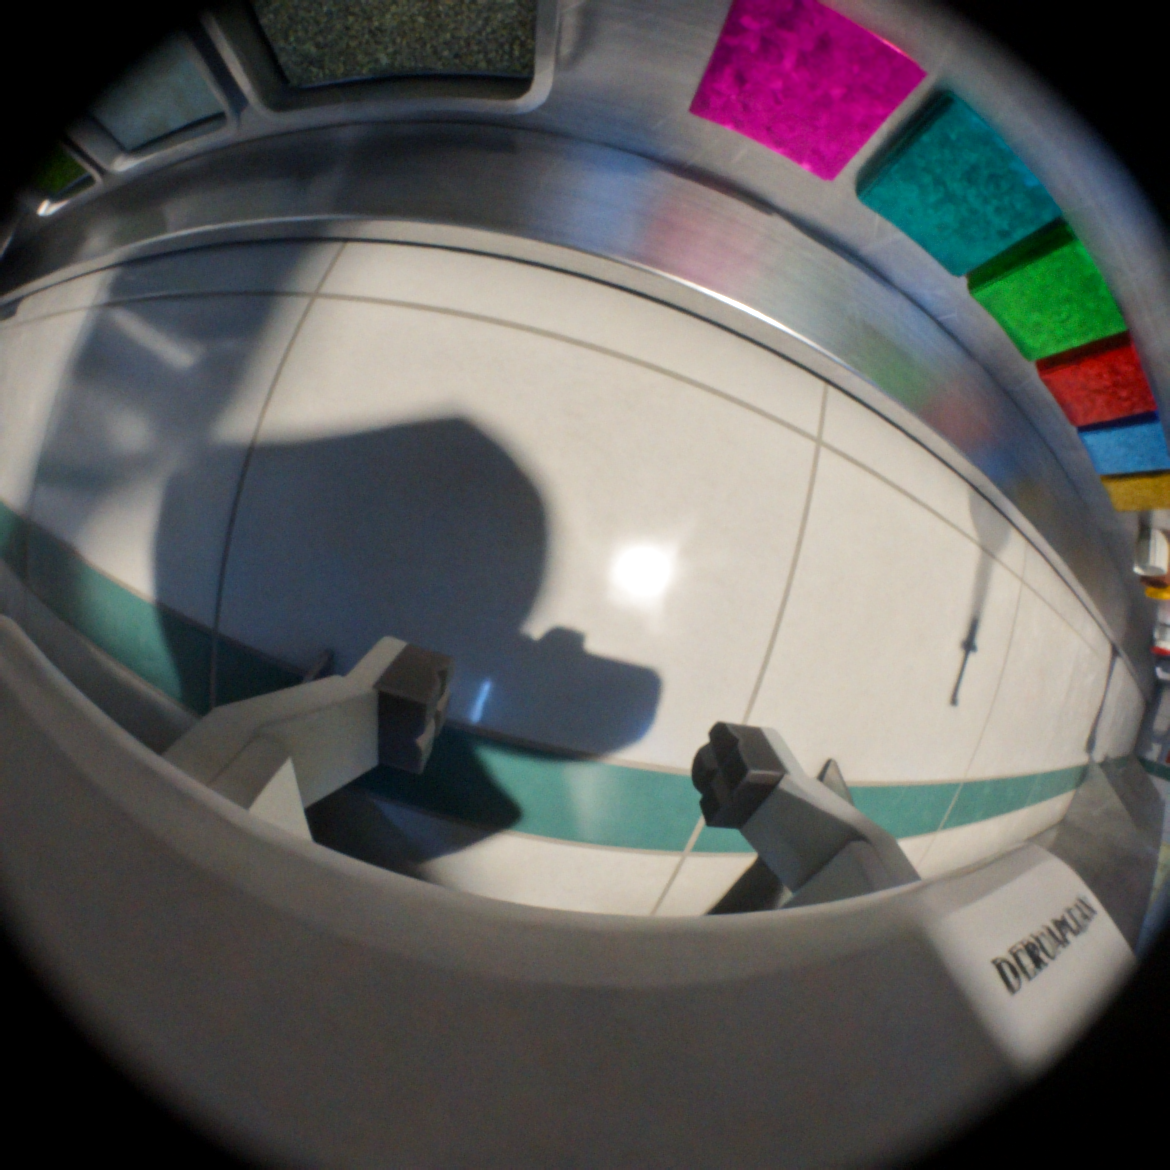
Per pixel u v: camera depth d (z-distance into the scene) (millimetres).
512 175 133
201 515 148
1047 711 242
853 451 184
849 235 143
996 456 177
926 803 214
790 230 150
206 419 144
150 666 146
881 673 195
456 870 174
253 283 140
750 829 62
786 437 179
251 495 151
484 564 167
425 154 126
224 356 142
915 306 162
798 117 80
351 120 113
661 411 171
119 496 137
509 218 135
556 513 169
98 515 135
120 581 141
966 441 171
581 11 54
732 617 181
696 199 144
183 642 150
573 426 167
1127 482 125
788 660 186
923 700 203
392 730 55
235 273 137
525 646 171
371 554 161
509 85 92
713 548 177
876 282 158
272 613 156
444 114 119
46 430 116
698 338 171
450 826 172
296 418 152
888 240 131
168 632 148
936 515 195
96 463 131
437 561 164
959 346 168
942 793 217
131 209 91
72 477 127
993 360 161
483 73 88
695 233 145
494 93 93
